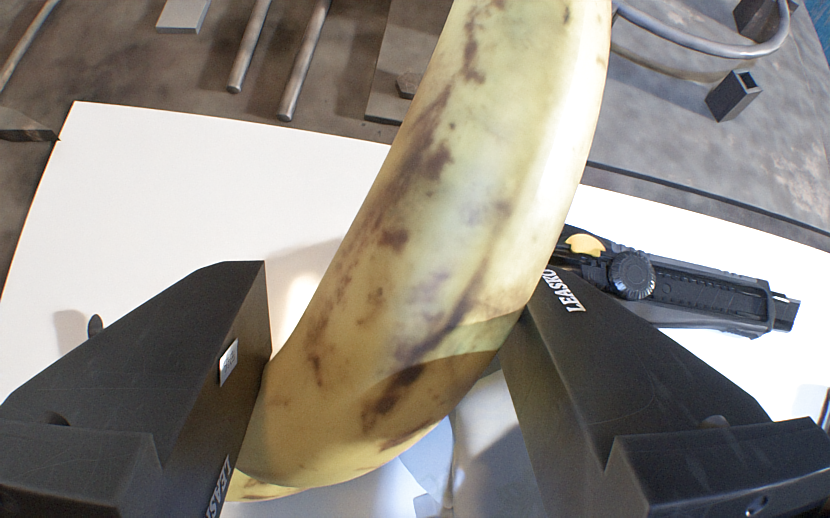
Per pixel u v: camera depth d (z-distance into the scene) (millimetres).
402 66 281
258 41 287
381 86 276
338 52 289
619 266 241
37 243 244
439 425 226
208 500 85
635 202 274
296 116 275
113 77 275
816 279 272
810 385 253
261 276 129
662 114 287
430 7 295
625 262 242
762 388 250
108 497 54
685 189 278
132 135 264
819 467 55
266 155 266
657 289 252
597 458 71
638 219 271
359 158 269
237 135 268
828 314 266
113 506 53
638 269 241
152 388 84
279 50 286
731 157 284
